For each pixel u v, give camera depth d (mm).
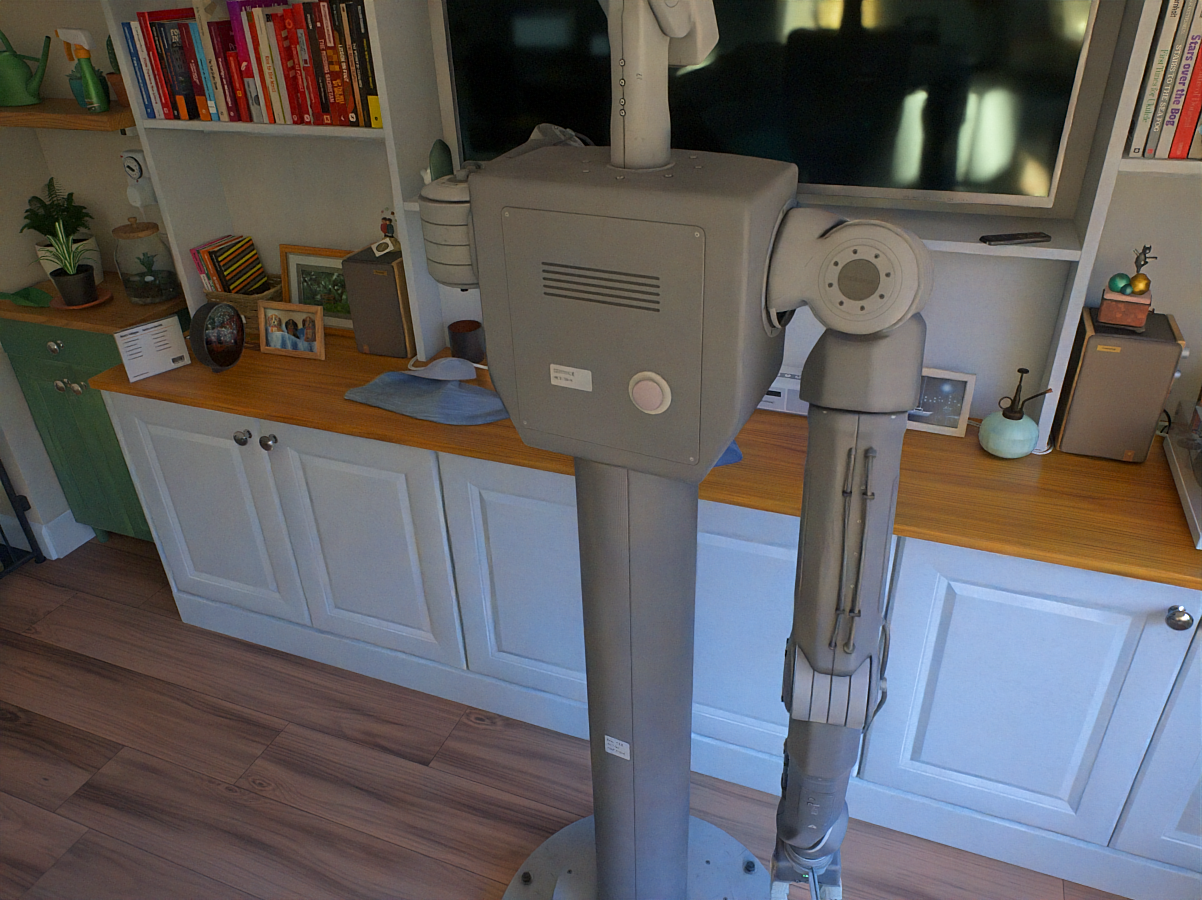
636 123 838
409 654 2095
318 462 1878
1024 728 1524
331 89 1792
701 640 1708
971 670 1507
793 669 948
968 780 1633
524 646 1912
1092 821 1565
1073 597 1369
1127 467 1527
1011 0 1349
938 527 1391
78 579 2568
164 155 2067
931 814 1698
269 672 2206
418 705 2092
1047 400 1541
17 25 2244
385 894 1673
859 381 821
